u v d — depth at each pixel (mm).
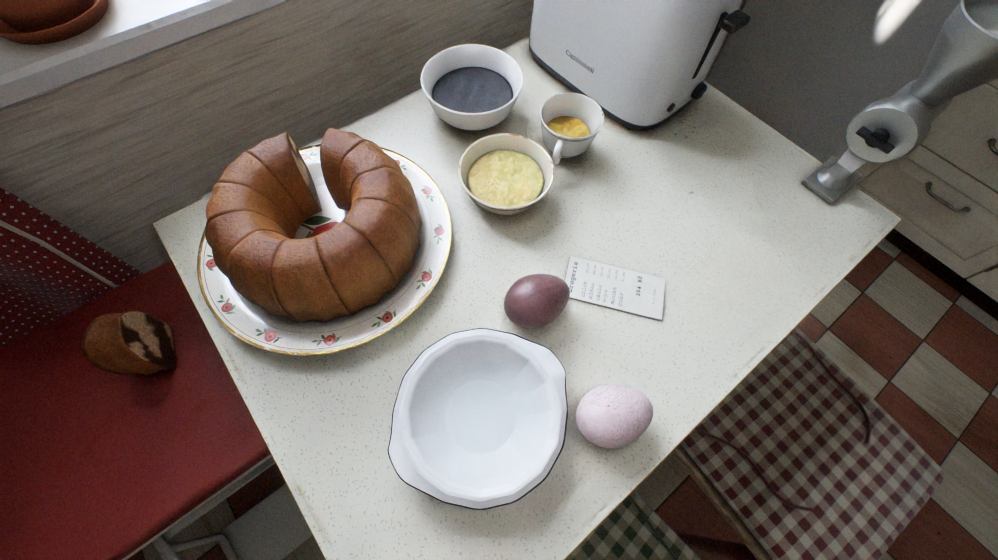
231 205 427
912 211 1293
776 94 1374
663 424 445
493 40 878
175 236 533
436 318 491
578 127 597
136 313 547
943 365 1262
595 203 572
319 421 438
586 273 521
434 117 637
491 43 881
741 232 557
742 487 651
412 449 387
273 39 609
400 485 413
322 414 441
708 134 635
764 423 693
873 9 1078
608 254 537
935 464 683
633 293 511
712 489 681
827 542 622
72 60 465
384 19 694
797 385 725
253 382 454
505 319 493
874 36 1105
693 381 466
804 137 1379
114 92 537
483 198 537
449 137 620
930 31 1019
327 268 405
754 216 569
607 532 622
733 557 793
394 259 453
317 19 628
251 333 456
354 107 781
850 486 657
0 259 534
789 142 632
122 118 562
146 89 556
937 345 1290
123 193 633
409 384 412
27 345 597
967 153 1120
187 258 519
